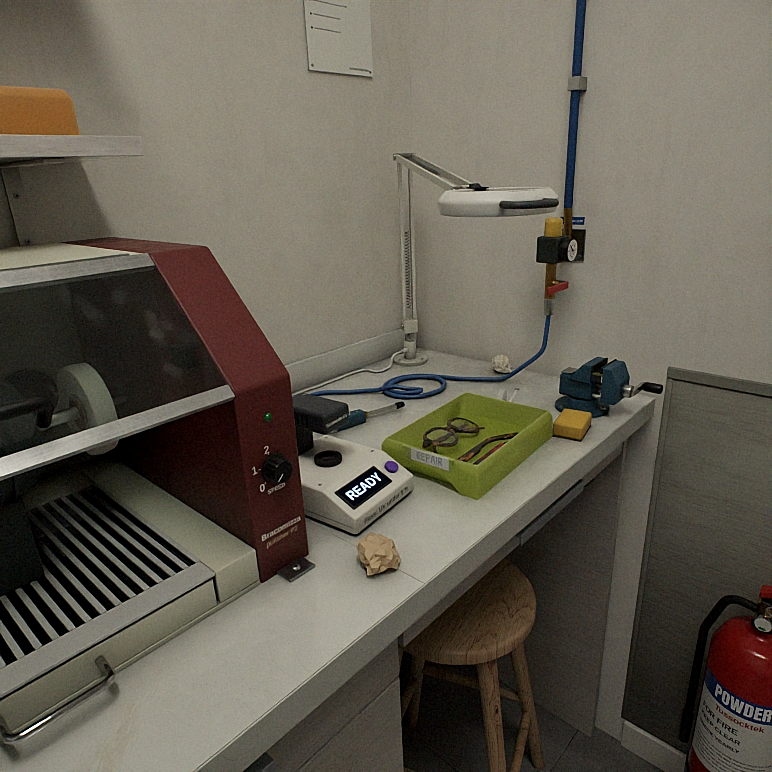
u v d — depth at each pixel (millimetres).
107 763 452
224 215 1021
